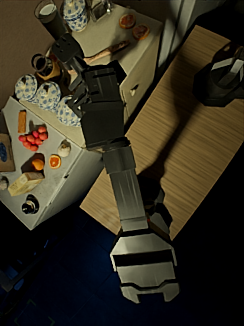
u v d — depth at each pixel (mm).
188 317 1317
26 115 706
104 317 1501
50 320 1651
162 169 619
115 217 661
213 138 577
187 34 756
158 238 190
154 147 627
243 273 1221
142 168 637
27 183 585
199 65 588
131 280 203
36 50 755
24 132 698
